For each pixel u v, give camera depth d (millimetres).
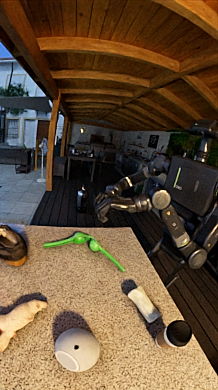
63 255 459
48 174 2817
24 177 3443
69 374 128
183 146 3175
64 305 288
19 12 280
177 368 150
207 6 292
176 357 176
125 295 358
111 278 412
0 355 112
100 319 273
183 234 433
